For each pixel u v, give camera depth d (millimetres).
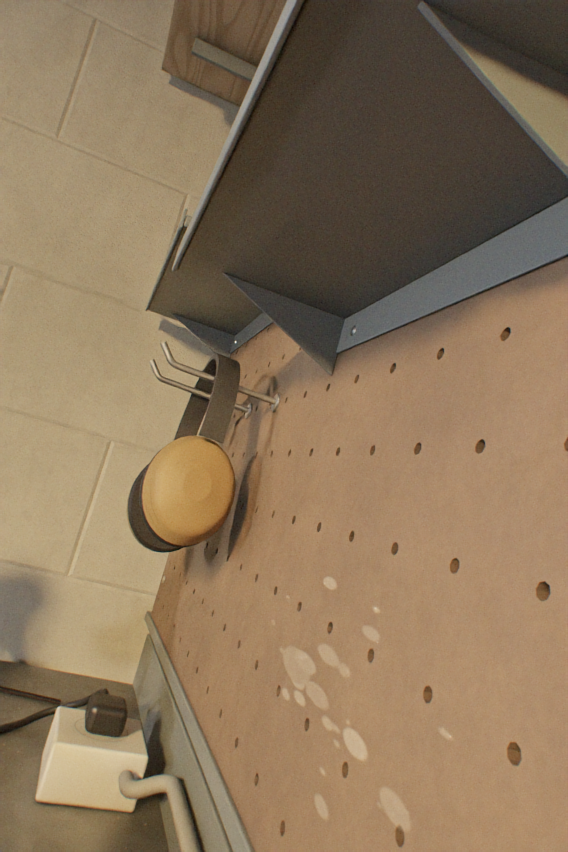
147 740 696
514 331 266
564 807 180
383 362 383
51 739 568
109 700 590
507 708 207
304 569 403
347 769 292
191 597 677
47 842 487
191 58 919
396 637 280
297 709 353
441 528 272
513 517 231
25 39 935
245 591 505
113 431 927
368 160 269
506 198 269
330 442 426
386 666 281
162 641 745
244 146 284
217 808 412
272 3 783
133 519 600
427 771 235
